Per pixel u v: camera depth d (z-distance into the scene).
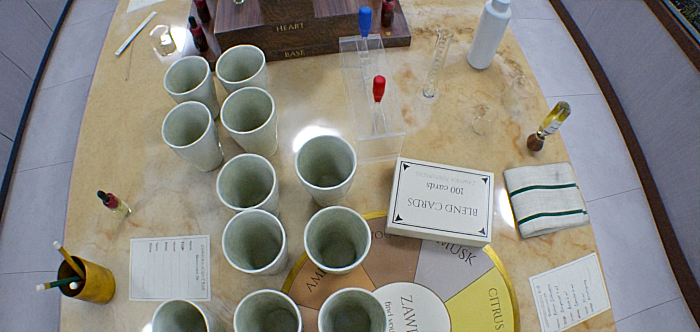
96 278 0.467
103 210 0.576
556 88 1.811
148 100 0.673
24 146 1.704
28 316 1.305
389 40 0.693
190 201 0.584
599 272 0.519
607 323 0.481
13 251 1.437
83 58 1.973
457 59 0.703
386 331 0.398
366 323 0.495
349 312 0.503
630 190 1.552
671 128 1.325
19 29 1.678
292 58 0.702
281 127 0.640
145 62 0.716
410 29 0.736
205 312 0.418
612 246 1.436
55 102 1.831
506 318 0.499
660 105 1.372
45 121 1.774
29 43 1.756
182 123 0.560
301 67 0.695
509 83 0.679
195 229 0.564
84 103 1.814
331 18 0.623
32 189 1.586
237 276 0.534
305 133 0.634
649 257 1.399
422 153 0.616
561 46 1.950
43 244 1.459
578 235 0.549
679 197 1.314
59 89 1.874
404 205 0.541
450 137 0.629
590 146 1.660
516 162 0.608
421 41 0.722
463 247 0.548
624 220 1.486
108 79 0.702
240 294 0.522
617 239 1.449
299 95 0.667
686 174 1.268
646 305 1.303
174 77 0.582
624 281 1.360
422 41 0.722
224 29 0.610
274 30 0.627
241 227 0.484
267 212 0.461
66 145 1.698
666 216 1.394
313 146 0.518
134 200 0.585
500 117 0.646
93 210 0.576
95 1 2.231
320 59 0.703
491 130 0.634
